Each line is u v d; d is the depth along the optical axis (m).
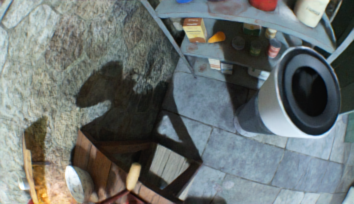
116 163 0.473
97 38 0.579
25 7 0.163
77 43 0.488
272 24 0.337
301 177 0.692
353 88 0.164
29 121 0.337
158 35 1.026
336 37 0.241
